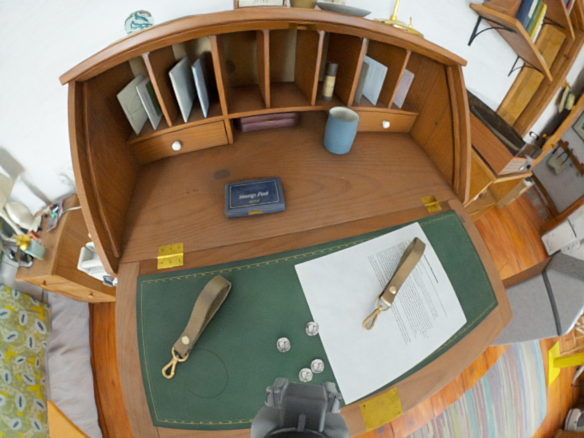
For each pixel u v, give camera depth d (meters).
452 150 0.364
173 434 0.128
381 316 0.240
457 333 0.218
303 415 0.064
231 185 0.326
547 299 0.363
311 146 0.419
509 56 0.344
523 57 0.289
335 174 0.376
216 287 0.219
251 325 0.229
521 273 0.650
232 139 0.402
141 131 0.323
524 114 0.786
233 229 0.301
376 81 0.375
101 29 0.170
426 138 0.437
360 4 0.296
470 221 0.340
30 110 0.176
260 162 0.383
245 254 0.281
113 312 0.785
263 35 0.237
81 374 0.450
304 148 0.413
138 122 0.315
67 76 0.114
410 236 0.311
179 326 0.216
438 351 0.207
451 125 0.344
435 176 0.405
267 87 0.321
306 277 0.268
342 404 0.176
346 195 0.350
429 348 0.210
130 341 0.191
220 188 0.343
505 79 0.464
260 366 0.201
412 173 0.400
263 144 0.414
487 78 0.481
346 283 0.265
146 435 0.115
